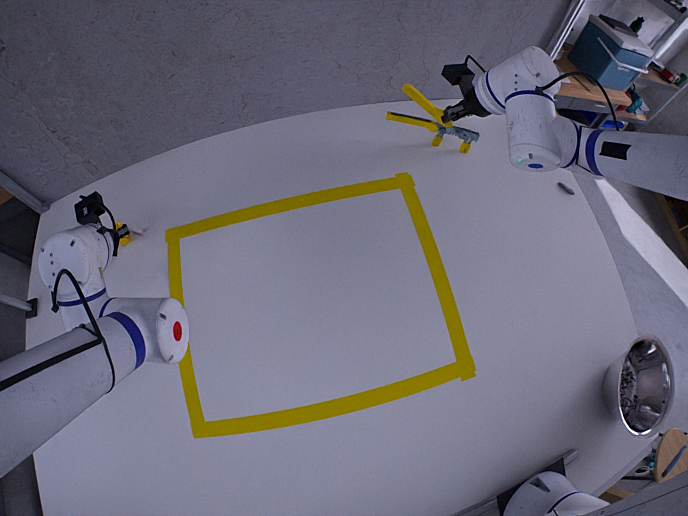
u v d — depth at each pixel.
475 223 0.724
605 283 0.672
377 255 0.691
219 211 0.727
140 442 0.526
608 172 0.344
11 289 1.119
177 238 0.701
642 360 0.541
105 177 0.778
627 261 1.577
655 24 1.040
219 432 0.552
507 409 0.569
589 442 0.519
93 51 0.409
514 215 0.737
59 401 0.174
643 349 0.528
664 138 0.219
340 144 0.800
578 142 0.386
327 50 0.644
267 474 0.524
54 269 0.315
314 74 0.712
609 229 1.663
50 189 0.697
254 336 0.627
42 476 0.449
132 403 0.558
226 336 0.625
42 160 0.585
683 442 0.703
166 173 0.773
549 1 0.496
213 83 0.644
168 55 0.514
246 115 0.787
